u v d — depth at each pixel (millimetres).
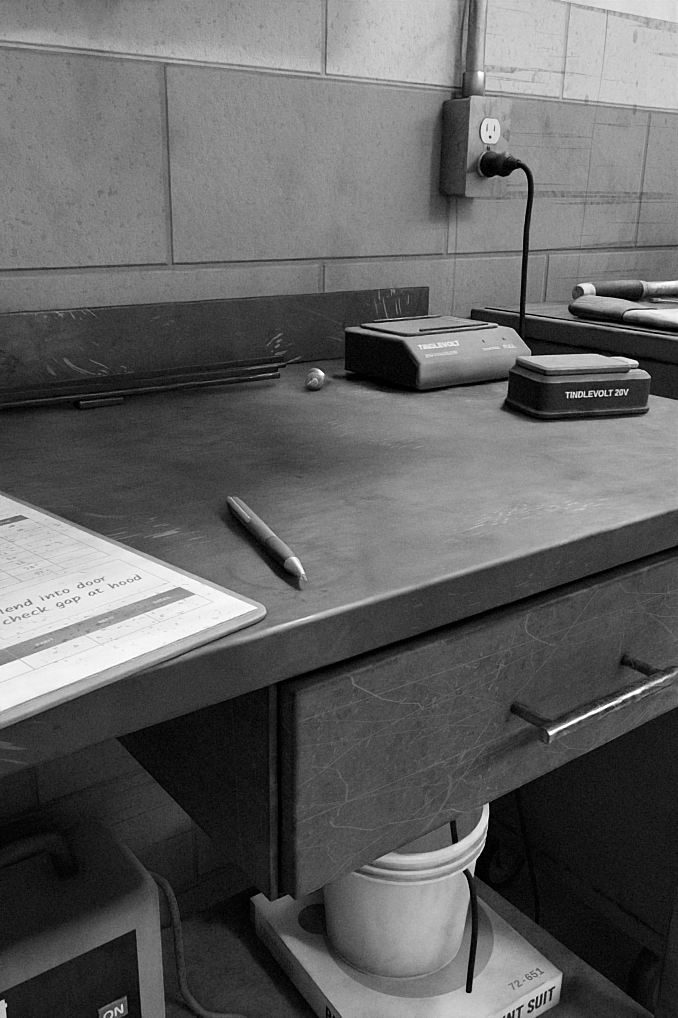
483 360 1017
